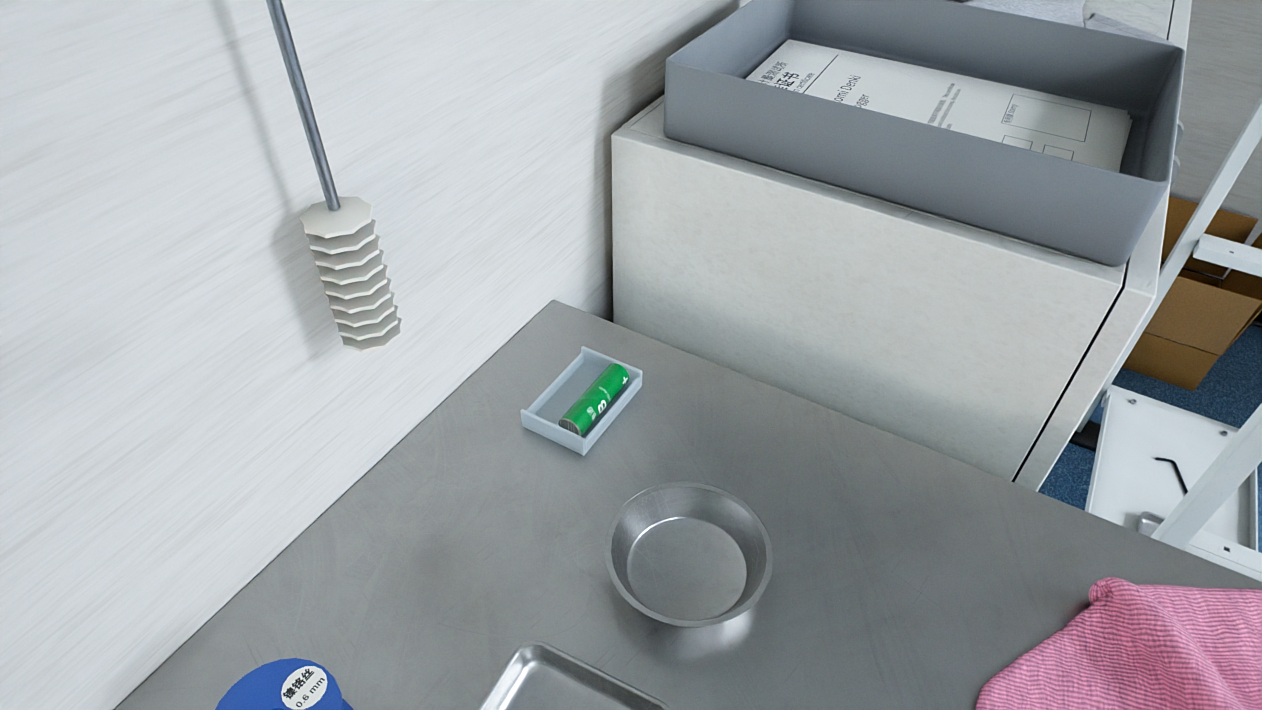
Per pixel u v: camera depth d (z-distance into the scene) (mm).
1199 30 1595
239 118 330
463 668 403
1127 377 1721
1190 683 373
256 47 324
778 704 390
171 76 297
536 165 541
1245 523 1260
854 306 566
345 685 395
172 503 372
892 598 435
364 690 393
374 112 395
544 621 423
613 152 597
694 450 514
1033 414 541
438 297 498
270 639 413
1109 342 482
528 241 568
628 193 615
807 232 549
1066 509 481
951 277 511
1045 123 597
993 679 398
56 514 321
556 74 522
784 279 585
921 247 509
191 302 342
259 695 351
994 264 490
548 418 534
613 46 572
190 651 407
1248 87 1608
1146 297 453
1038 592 438
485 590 436
